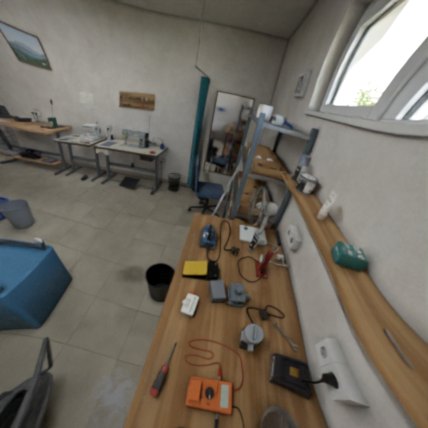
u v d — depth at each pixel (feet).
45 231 6.608
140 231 7.908
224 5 5.608
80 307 4.642
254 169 4.249
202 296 2.859
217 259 3.557
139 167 10.656
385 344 1.082
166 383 1.759
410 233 1.354
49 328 4.009
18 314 3.482
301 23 5.662
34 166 10.935
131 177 11.897
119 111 9.763
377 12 2.681
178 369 1.906
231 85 8.485
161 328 2.303
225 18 6.402
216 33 7.176
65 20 7.544
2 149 12.293
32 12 7.644
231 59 7.764
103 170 12.089
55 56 8.337
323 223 2.392
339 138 2.687
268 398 1.782
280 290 3.189
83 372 3.494
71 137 9.882
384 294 1.451
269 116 4.712
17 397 2.440
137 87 8.931
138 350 4.123
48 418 3.050
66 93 9.314
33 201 7.950
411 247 1.326
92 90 9.131
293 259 3.575
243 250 3.927
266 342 2.354
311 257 2.939
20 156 10.349
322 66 3.544
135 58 8.075
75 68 8.530
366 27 2.915
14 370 3.422
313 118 3.764
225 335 2.378
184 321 2.456
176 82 8.659
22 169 10.315
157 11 6.892
